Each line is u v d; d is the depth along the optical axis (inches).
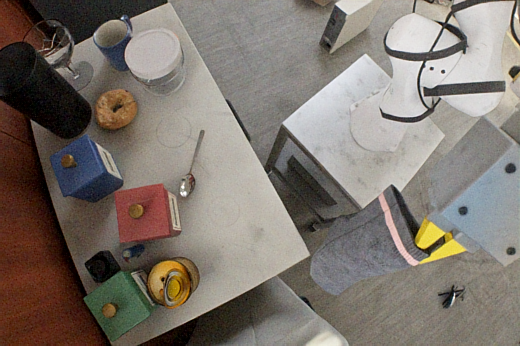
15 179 17.14
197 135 21.28
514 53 68.56
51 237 18.67
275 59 60.32
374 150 29.85
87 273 18.39
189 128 21.37
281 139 33.46
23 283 13.59
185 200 20.12
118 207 15.68
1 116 18.09
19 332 11.54
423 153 30.48
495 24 14.39
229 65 59.21
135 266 18.81
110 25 19.62
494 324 49.92
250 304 29.91
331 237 11.61
